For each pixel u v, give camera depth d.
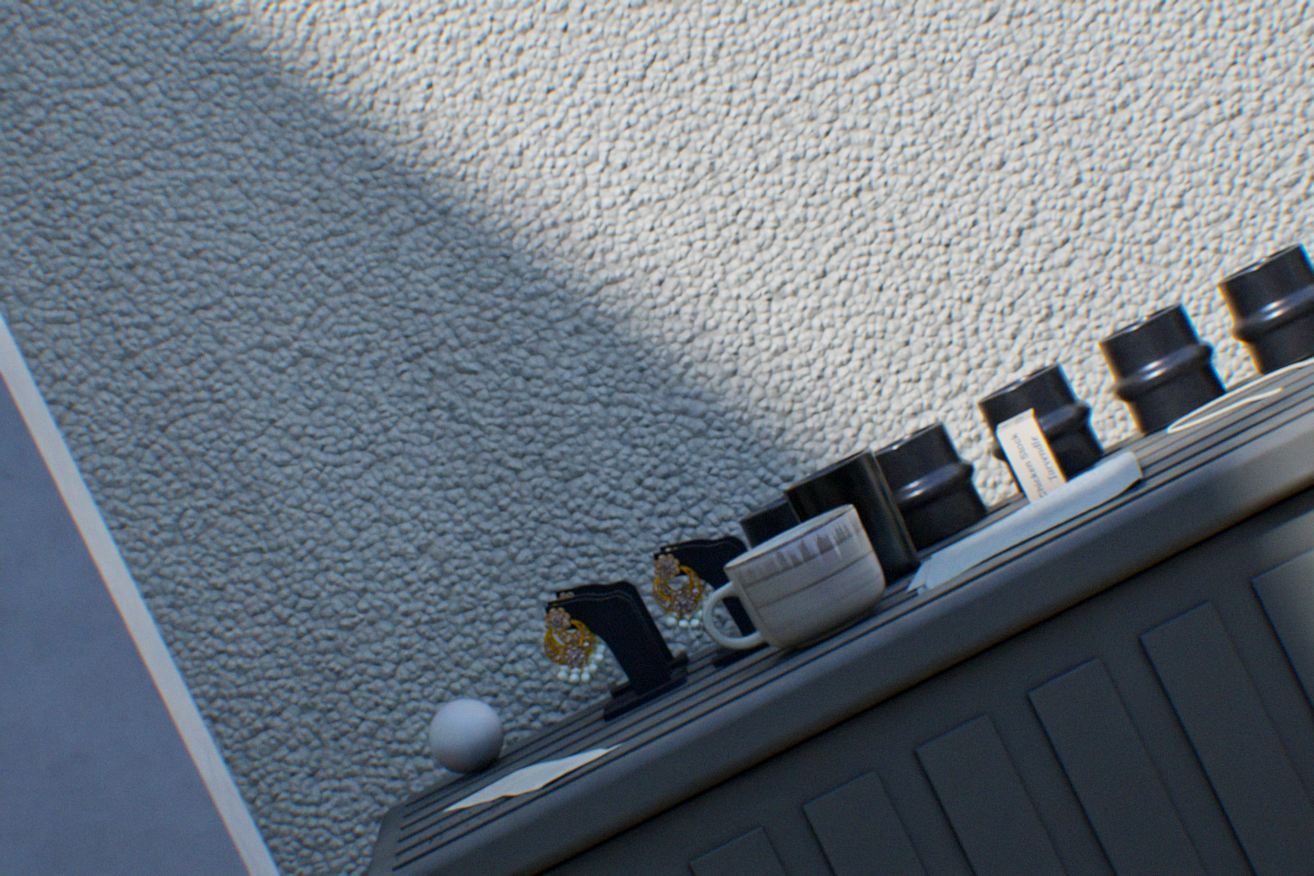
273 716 2.996
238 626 2.995
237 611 2.994
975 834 2.468
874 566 2.553
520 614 3.006
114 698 1.375
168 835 1.376
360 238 3.000
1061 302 3.029
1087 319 3.030
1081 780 2.471
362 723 3.000
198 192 2.993
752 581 2.539
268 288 2.996
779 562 2.524
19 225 2.986
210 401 2.993
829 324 3.019
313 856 2.998
